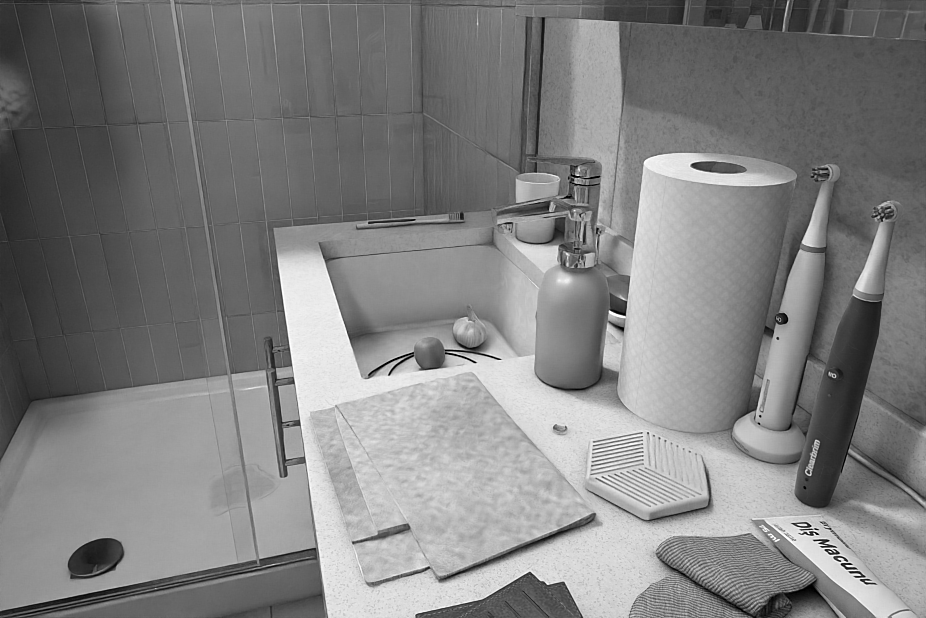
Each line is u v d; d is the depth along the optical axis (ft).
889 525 1.659
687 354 1.918
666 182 1.799
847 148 1.914
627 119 3.032
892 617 1.278
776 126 2.167
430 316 3.896
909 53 1.701
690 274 1.829
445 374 2.318
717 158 1.999
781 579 1.445
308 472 1.833
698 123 2.548
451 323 3.913
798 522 1.650
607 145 3.232
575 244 2.123
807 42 2.009
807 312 1.743
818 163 2.020
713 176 1.792
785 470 1.853
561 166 3.751
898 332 1.822
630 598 1.452
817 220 1.673
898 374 1.837
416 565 1.519
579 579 1.499
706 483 1.746
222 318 3.961
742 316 1.864
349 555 1.560
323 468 1.849
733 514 1.692
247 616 4.755
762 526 1.638
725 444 1.961
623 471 1.785
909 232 1.757
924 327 1.747
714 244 1.775
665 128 2.758
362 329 3.797
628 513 1.694
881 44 1.774
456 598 1.449
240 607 4.769
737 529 1.644
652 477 1.764
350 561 1.543
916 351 1.777
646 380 2.027
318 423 2.007
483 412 2.007
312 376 2.299
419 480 1.741
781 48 2.110
